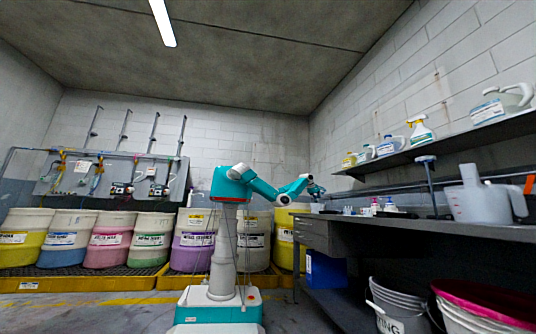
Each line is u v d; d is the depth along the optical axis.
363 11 1.311
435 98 1.038
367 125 1.546
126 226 1.645
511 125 0.631
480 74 0.856
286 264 1.671
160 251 1.629
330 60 1.745
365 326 0.778
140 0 1.302
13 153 1.851
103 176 1.895
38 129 2.064
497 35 0.813
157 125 2.387
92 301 1.177
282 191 1.419
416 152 0.938
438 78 1.036
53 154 1.876
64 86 2.320
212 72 1.966
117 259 1.565
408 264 1.086
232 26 1.460
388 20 1.364
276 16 1.370
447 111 0.976
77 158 1.902
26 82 1.897
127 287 1.334
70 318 0.997
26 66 1.881
